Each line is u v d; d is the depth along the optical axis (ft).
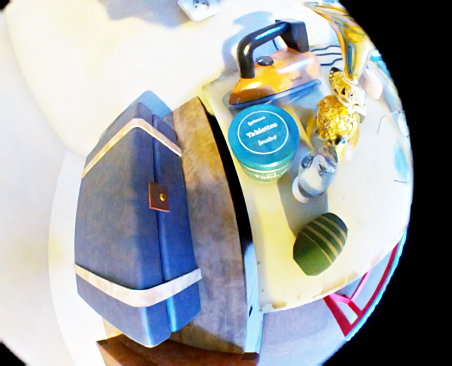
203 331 0.509
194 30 0.680
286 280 0.380
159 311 0.387
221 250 0.708
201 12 0.470
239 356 0.247
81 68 0.820
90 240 0.713
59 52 0.581
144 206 0.596
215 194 0.857
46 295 0.699
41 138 1.127
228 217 0.756
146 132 0.835
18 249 0.605
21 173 0.826
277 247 0.481
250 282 0.992
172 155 1.011
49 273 0.932
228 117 0.897
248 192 0.671
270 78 0.556
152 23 0.606
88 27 0.495
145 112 0.920
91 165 1.067
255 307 1.006
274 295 0.379
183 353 0.386
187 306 0.511
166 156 0.931
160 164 0.835
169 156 0.967
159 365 0.260
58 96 0.984
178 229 0.732
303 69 0.413
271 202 0.577
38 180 1.107
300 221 0.449
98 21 0.478
